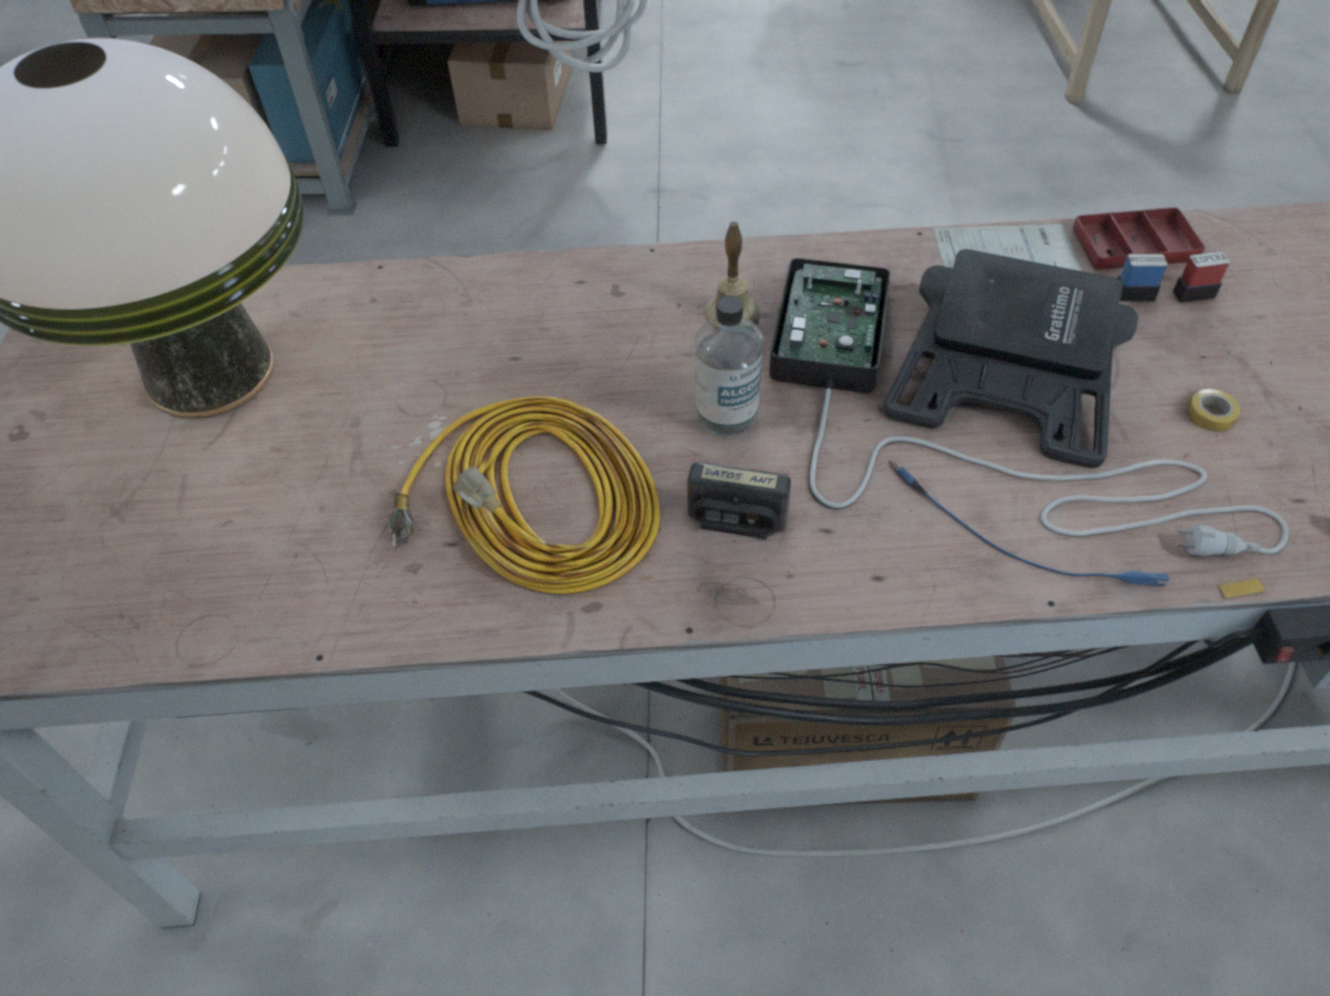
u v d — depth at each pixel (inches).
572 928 72.78
